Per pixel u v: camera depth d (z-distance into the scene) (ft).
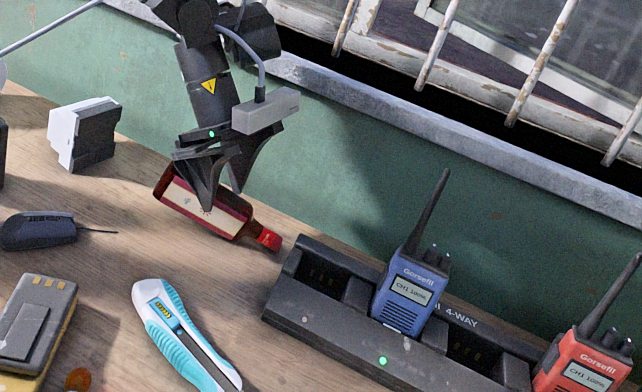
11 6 2.896
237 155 2.216
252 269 2.152
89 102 2.383
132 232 2.152
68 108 2.298
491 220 2.315
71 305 1.688
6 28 2.956
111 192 2.324
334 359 1.875
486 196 2.291
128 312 1.824
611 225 2.147
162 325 1.742
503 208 2.281
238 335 1.862
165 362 1.700
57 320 1.606
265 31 2.059
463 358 1.993
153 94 2.742
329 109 2.424
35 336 1.534
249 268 2.152
